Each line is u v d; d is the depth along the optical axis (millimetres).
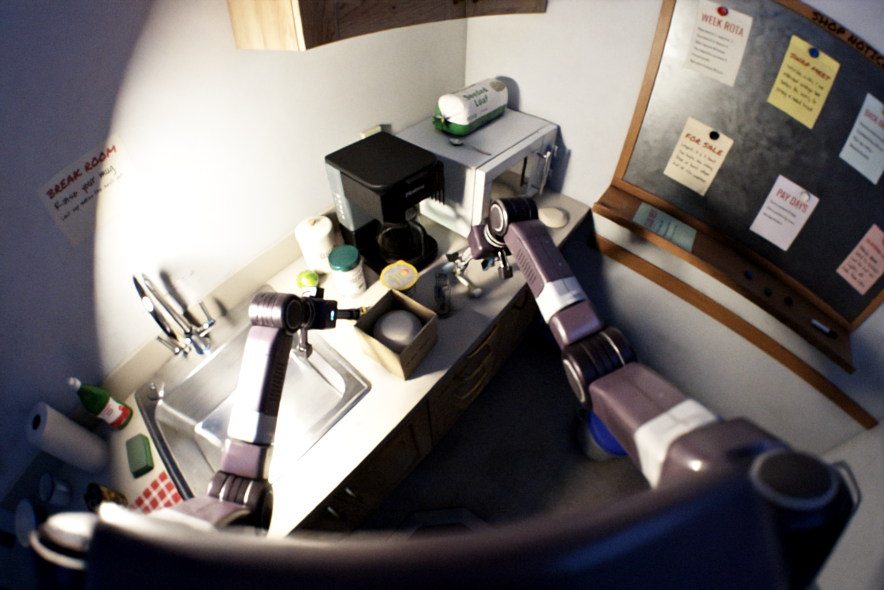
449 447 1528
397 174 751
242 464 400
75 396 545
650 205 1046
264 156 781
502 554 85
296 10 393
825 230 648
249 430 424
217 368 827
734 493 88
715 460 179
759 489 88
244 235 850
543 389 1724
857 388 727
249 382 455
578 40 876
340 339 853
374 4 479
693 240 937
